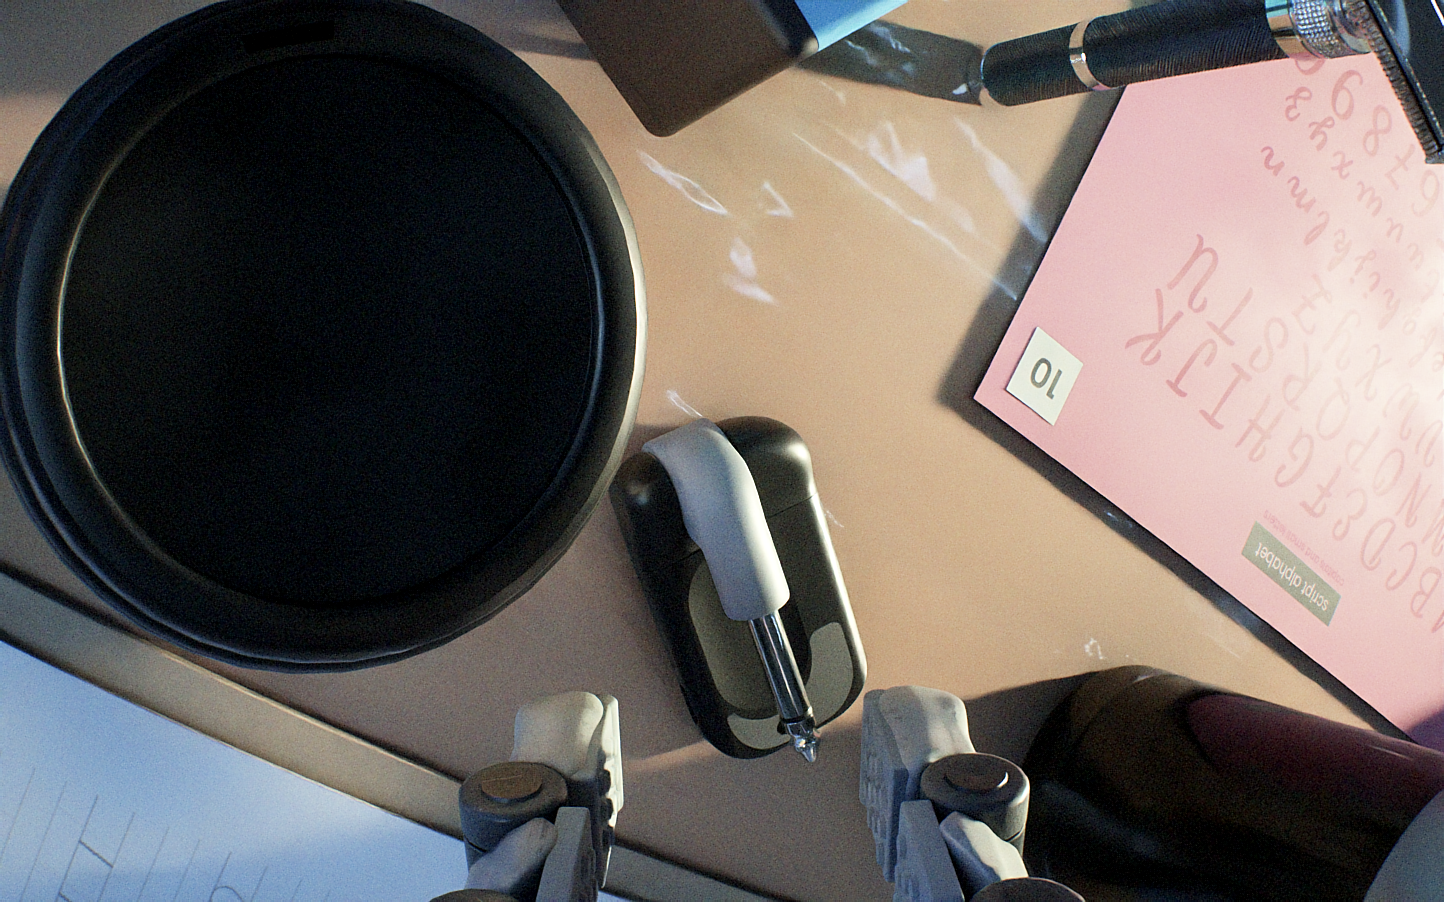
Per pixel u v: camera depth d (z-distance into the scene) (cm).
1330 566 31.8
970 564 26.3
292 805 20.0
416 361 10.5
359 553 10.5
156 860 19.0
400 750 21.4
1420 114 15.9
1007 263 25.9
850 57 23.7
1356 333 31.2
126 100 8.8
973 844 12.5
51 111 17.5
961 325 25.5
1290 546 30.9
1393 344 32.1
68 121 9.4
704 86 17.9
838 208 23.9
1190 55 19.3
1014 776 13.7
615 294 10.9
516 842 12.7
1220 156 28.2
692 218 22.7
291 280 9.8
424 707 21.5
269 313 9.8
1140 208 27.2
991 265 25.7
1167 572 29.0
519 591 11.2
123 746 18.6
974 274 25.5
